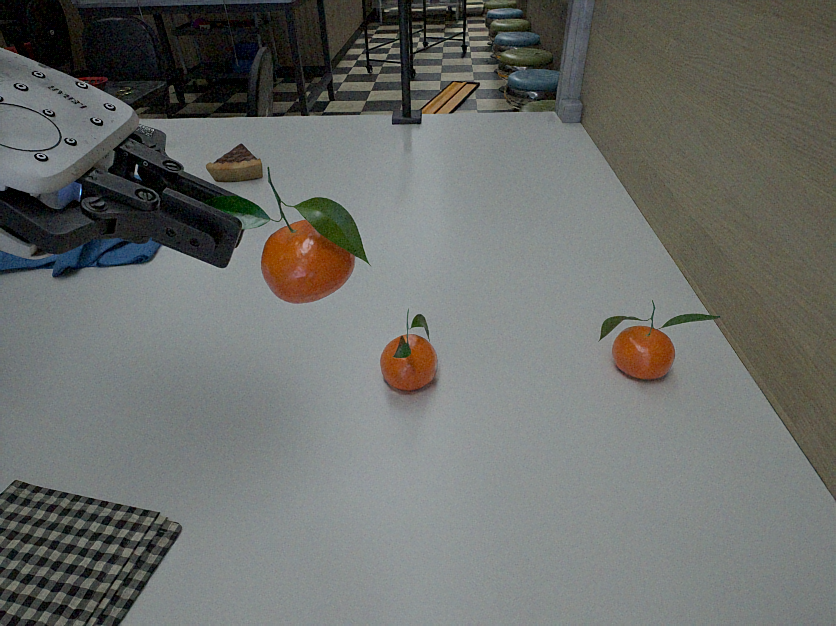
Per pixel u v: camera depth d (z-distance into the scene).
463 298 0.585
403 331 0.542
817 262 0.394
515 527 0.367
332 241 0.272
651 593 0.329
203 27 4.464
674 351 0.465
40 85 0.258
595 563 0.345
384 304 0.580
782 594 0.326
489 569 0.344
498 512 0.376
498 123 1.060
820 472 0.391
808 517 0.366
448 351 0.515
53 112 0.249
